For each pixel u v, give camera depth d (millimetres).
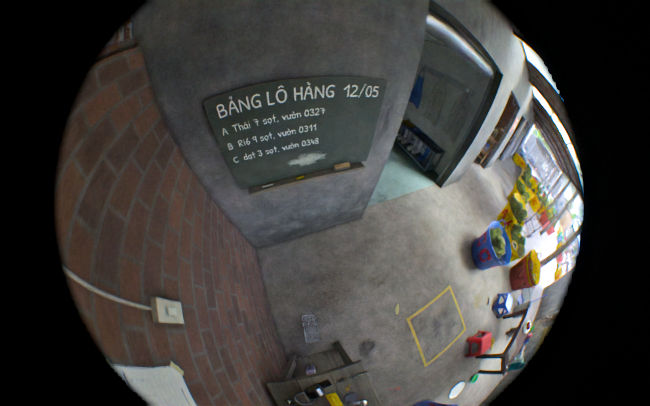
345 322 1310
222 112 553
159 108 384
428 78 1901
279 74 527
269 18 306
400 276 1573
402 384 777
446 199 2231
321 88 624
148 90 277
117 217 187
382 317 1319
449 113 1808
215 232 859
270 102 607
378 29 413
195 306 419
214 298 581
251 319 870
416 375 816
